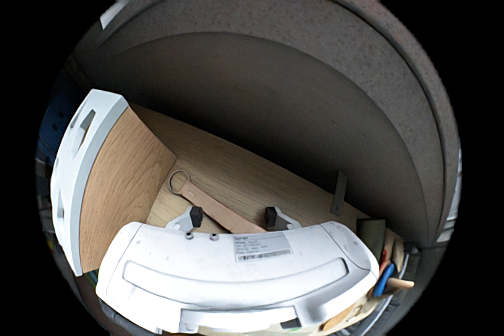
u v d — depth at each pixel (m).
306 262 0.056
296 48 0.056
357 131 0.098
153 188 0.121
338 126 0.110
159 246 0.058
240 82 0.119
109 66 0.100
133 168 0.081
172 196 0.137
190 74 0.127
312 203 0.155
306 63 0.070
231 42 0.074
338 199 0.159
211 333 0.070
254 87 0.119
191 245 0.066
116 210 0.067
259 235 0.081
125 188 0.076
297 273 0.051
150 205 0.124
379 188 0.143
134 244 0.051
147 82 0.162
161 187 0.138
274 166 0.163
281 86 0.105
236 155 0.162
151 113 0.168
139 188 0.097
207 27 0.053
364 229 0.130
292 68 0.081
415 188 0.070
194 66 0.112
